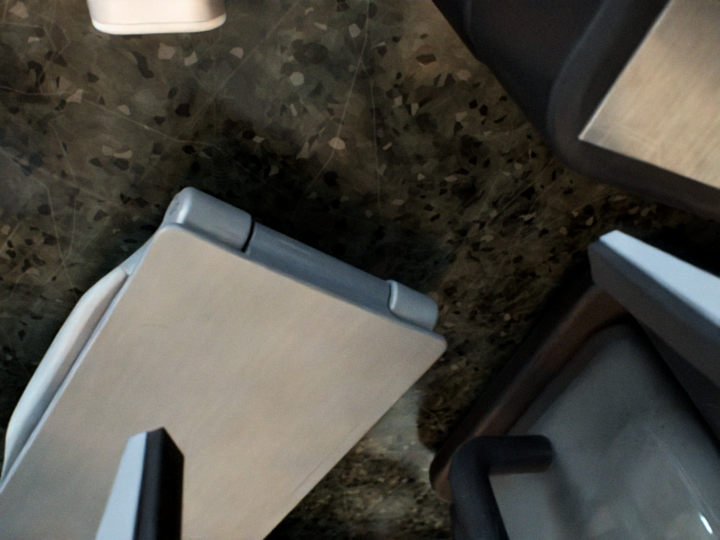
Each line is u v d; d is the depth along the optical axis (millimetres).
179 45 125
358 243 167
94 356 131
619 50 66
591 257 80
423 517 274
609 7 64
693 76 69
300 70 133
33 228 147
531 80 75
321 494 247
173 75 129
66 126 132
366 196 157
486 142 153
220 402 147
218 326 133
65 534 166
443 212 165
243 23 125
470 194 162
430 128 148
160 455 72
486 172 159
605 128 71
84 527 166
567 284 192
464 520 157
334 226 162
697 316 63
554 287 192
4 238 147
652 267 71
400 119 145
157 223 152
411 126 146
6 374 175
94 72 126
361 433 166
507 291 189
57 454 147
